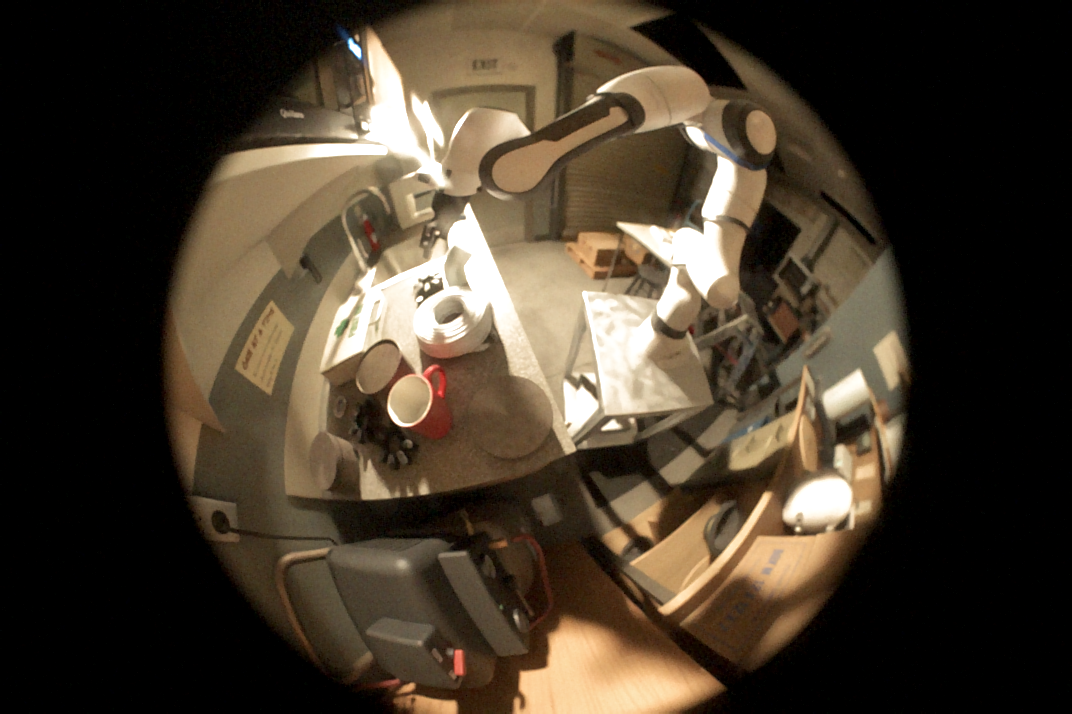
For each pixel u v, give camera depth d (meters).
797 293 1.210
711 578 0.129
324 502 0.197
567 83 0.520
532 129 1.033
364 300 0.396
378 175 0.650
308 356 0.295
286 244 0.142
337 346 0.320
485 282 0.515
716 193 0.172
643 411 0.496
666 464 1.071
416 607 0.082
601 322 0.647
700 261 0.283
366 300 0.395
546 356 1.480
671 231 1.125
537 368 0.387
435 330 0.361
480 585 0.163
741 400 1.248
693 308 0.395
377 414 0.312
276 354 0.176
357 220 0.544
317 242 0.300
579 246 1.995
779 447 0.328
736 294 0.245
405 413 0.284
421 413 0.327
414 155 0.653
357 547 0.133
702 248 0.270
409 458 0.280
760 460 0.396
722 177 0.137
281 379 0.187
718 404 1.270
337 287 0.452
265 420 0.116
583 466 1.100
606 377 0.547
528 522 0.723
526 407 0.278
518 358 0.398
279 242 0.122
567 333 1.589
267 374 0.143
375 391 0.282
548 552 0.752
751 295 1.538
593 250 1.779
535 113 0.866
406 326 0.439
